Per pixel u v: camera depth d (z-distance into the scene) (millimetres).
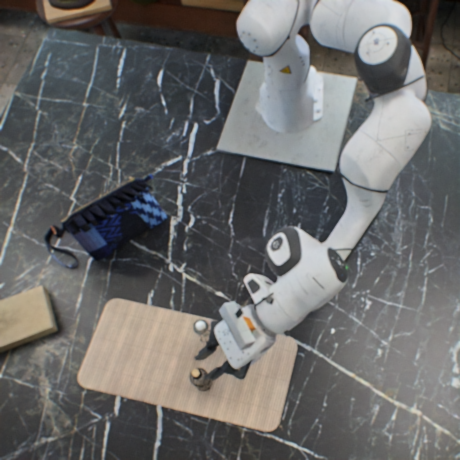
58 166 1409
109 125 1458
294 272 963
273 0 1072
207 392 1163
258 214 1340
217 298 1253
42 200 1369
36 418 1153
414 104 933
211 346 1071
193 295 1257
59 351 1210
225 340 1038
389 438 1122
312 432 1130
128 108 1480
